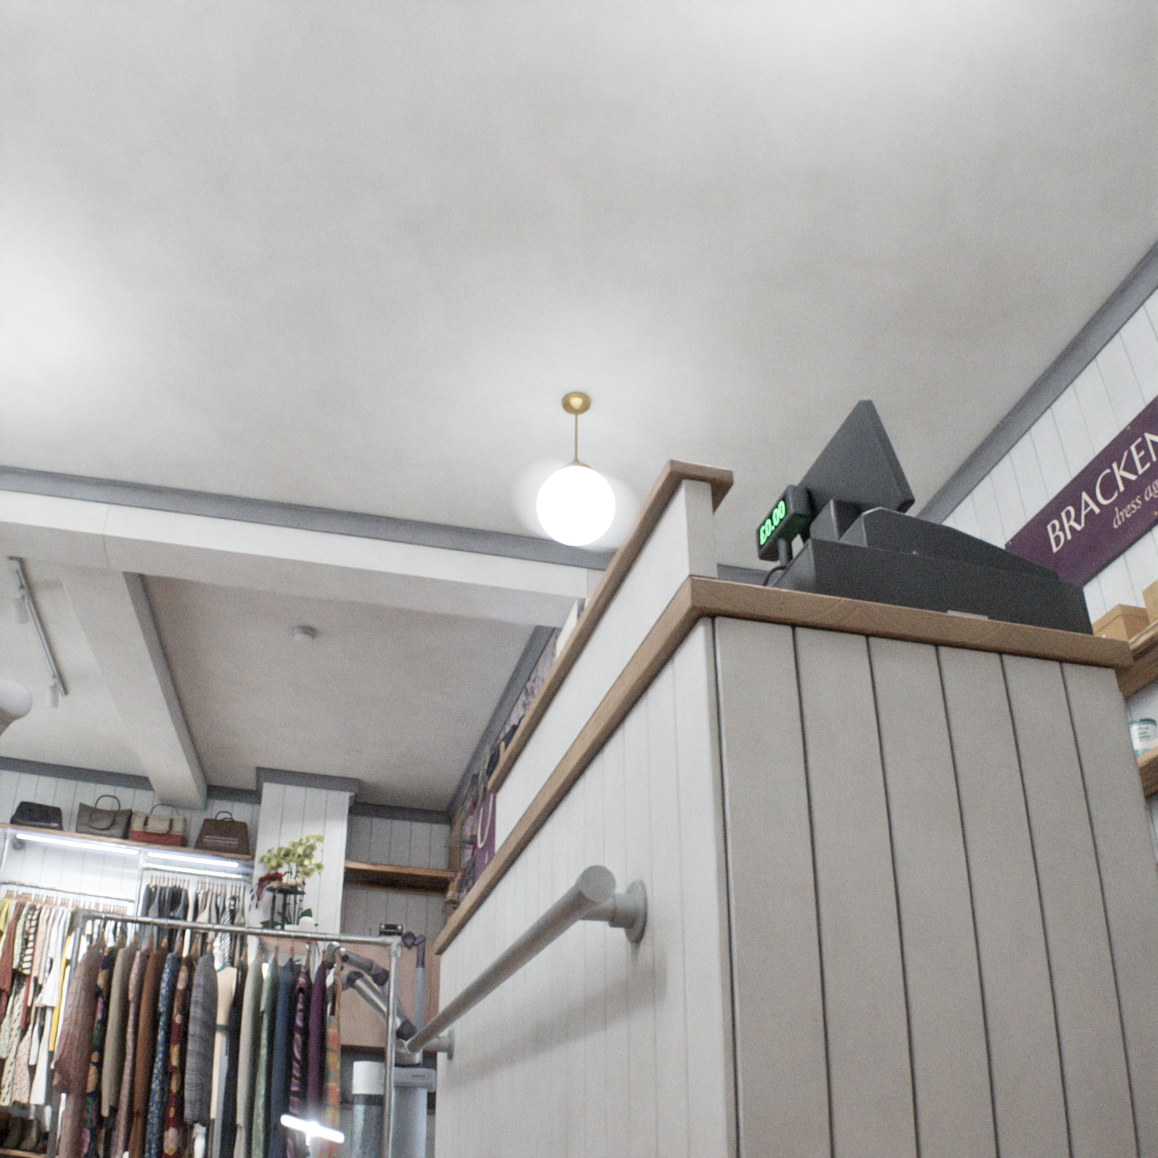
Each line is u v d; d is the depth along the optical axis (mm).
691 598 1157
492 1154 1838
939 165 2877
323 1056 3869
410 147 2852
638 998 1189
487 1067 1976
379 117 2758
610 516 3569
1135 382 3225
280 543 4322
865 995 998
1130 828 1176
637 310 3427
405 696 5962
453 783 7151
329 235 3126
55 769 7034
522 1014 1743
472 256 3219
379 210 3049
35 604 5071
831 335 3512
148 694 5571
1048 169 2859
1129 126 2699
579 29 2531
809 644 1176
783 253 3201
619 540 4605
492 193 3004
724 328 3495
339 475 4191
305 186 2957
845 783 1105
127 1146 3411
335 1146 3729
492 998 2007
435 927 7293
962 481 4168
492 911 2112
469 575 4484
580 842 1526
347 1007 6427
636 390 3770
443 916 7345
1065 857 1133
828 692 1153
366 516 4419
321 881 6760
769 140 2831
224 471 4153
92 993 3664
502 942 1978
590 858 1463
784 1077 940
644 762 1288
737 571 4793
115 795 7103
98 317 3379
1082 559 3389
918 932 1045
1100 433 3385
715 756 1087
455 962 2493
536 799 1767
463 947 2405
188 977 3744
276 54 2563
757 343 3555
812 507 1694
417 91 2689
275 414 3858
